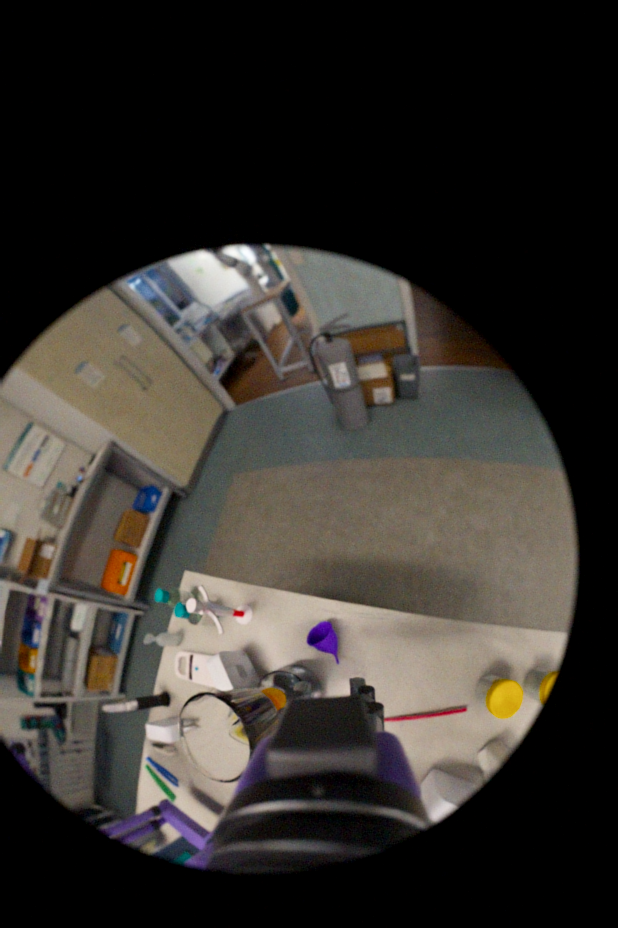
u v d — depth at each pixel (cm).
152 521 181.9
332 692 28.7
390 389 113.3
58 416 107.9
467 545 82.1
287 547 133.1
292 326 134.8
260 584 134.6
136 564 174.3
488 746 14.3
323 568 117.6
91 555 174.0
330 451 139.0
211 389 199.4
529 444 68.1
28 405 92.3
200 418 192.1
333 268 67.9
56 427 121.0
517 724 13.6
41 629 111.9
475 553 79.1
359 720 5.5
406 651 25.6
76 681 134.4
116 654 171.3
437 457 99.9
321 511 128.8
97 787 152.4
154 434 155.4
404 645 26.0
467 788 12.6
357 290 78.7
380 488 113.8
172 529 202.8
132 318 105.5
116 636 174.1
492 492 79.3
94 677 147.4
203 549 170.6
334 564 115.2
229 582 44.6
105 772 152.8
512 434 75.1
